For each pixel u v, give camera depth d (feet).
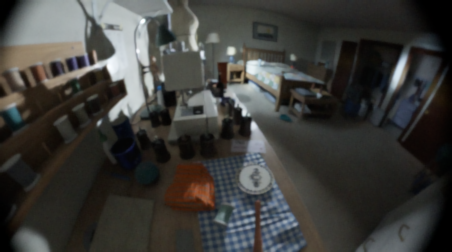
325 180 3.259
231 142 1.423
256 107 7.789
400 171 2.366
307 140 5.069
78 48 0.664
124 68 1.720
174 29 3.097
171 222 0.707
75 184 0.660
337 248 1.470
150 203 0.795
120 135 1.169
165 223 0.694
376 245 0.763
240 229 0.674
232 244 0.589
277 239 0.576
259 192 0.907
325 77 10.156
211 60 11.279
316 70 11.056
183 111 1.376
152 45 2.959
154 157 1.230
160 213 0.754
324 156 4.162
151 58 2.441
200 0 6.956
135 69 2.142
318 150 4.483
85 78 0.747
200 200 0.777
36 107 0.303
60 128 0.383
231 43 10.544
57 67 0.438
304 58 11.963
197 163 1.072
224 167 1.134
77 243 0.368
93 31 0.817
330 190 2.906
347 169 3.398
